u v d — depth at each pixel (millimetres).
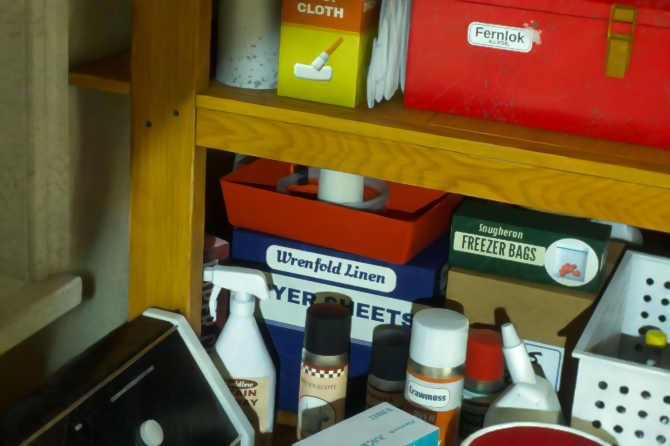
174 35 1519
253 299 1705
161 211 1599
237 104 1515
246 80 1571
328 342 1605
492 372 1639
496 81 1483
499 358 1637
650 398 1484
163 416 1506
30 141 1567
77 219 1713
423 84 1517
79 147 1684
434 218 1789
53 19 1544
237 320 1701
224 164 2119
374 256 1755
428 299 1753
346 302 1800
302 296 1822
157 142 1572
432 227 1797
